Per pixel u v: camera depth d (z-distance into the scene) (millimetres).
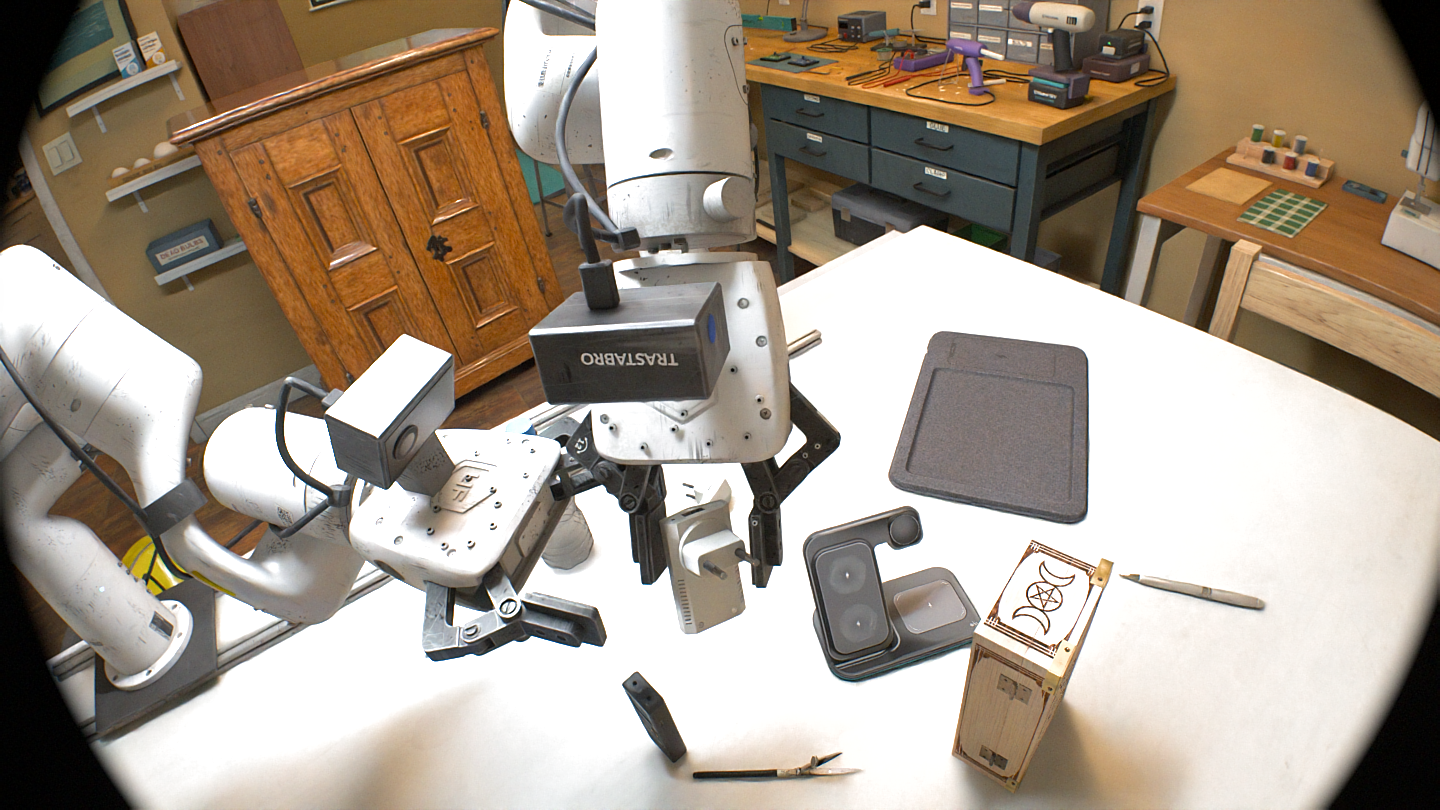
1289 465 693
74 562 551
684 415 310
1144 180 1787
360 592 729
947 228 2443
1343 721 459
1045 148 1411
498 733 584
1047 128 1336
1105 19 1640
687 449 314
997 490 728
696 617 352
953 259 1172
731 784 525
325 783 554
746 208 291
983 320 1008
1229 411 777
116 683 612
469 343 2208
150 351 376
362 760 571
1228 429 754
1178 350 885
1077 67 1661
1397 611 521
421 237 1962
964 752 501
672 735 520
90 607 567
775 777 525
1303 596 565
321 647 681
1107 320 965
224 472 381
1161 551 639
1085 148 1630
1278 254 1123
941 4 2098
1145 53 1620
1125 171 1737
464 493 358
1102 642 574
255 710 621
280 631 685
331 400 320
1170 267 1831
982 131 1492
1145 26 1554
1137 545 650
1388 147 1209
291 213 1685
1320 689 490
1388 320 715
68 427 351
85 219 1855
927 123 1621
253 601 404
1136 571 626
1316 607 552
